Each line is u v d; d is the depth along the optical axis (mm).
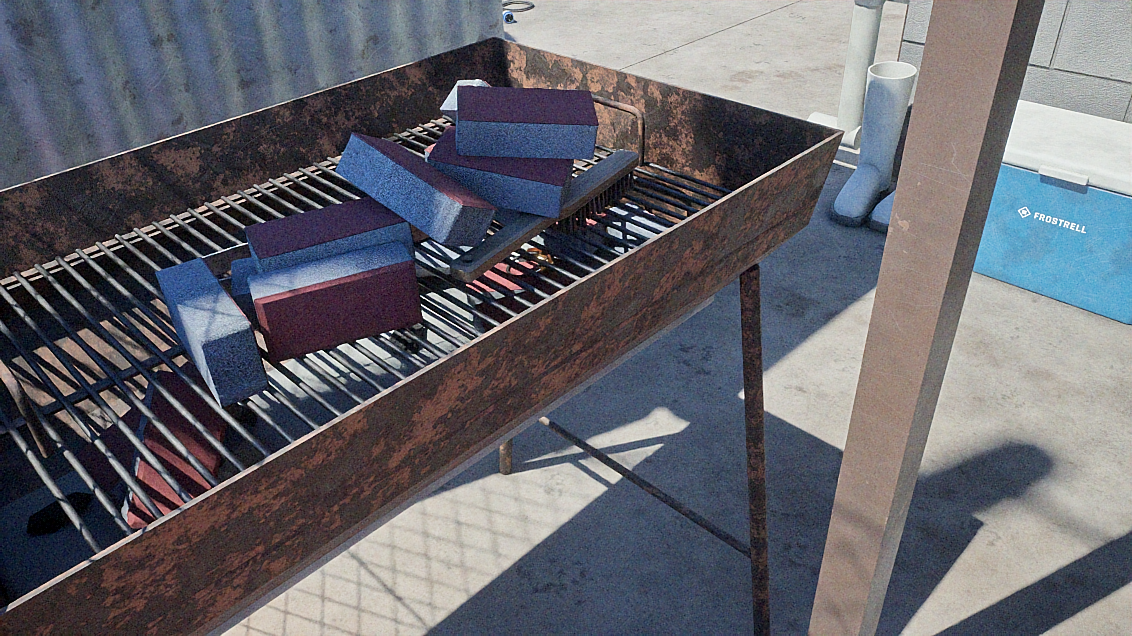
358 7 1363
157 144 922
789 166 822
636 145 1089
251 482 502
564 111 802
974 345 1918
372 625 1370
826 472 1611
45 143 1114
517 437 1724
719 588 1403
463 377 608
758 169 969
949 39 656
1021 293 2082
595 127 796
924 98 689
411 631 1358
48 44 1079
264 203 1014
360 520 618
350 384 933
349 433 546
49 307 790
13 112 1081
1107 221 1886
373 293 706
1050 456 1623
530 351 658
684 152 1037
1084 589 1374
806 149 913
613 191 917
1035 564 1418
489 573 1446
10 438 835
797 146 920
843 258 2250
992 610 1349
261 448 620
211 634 702
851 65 2530
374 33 1403
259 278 692
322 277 689
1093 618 1330
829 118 2688
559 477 1627
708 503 1558
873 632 1073
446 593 1416
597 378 971
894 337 805
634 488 1596
